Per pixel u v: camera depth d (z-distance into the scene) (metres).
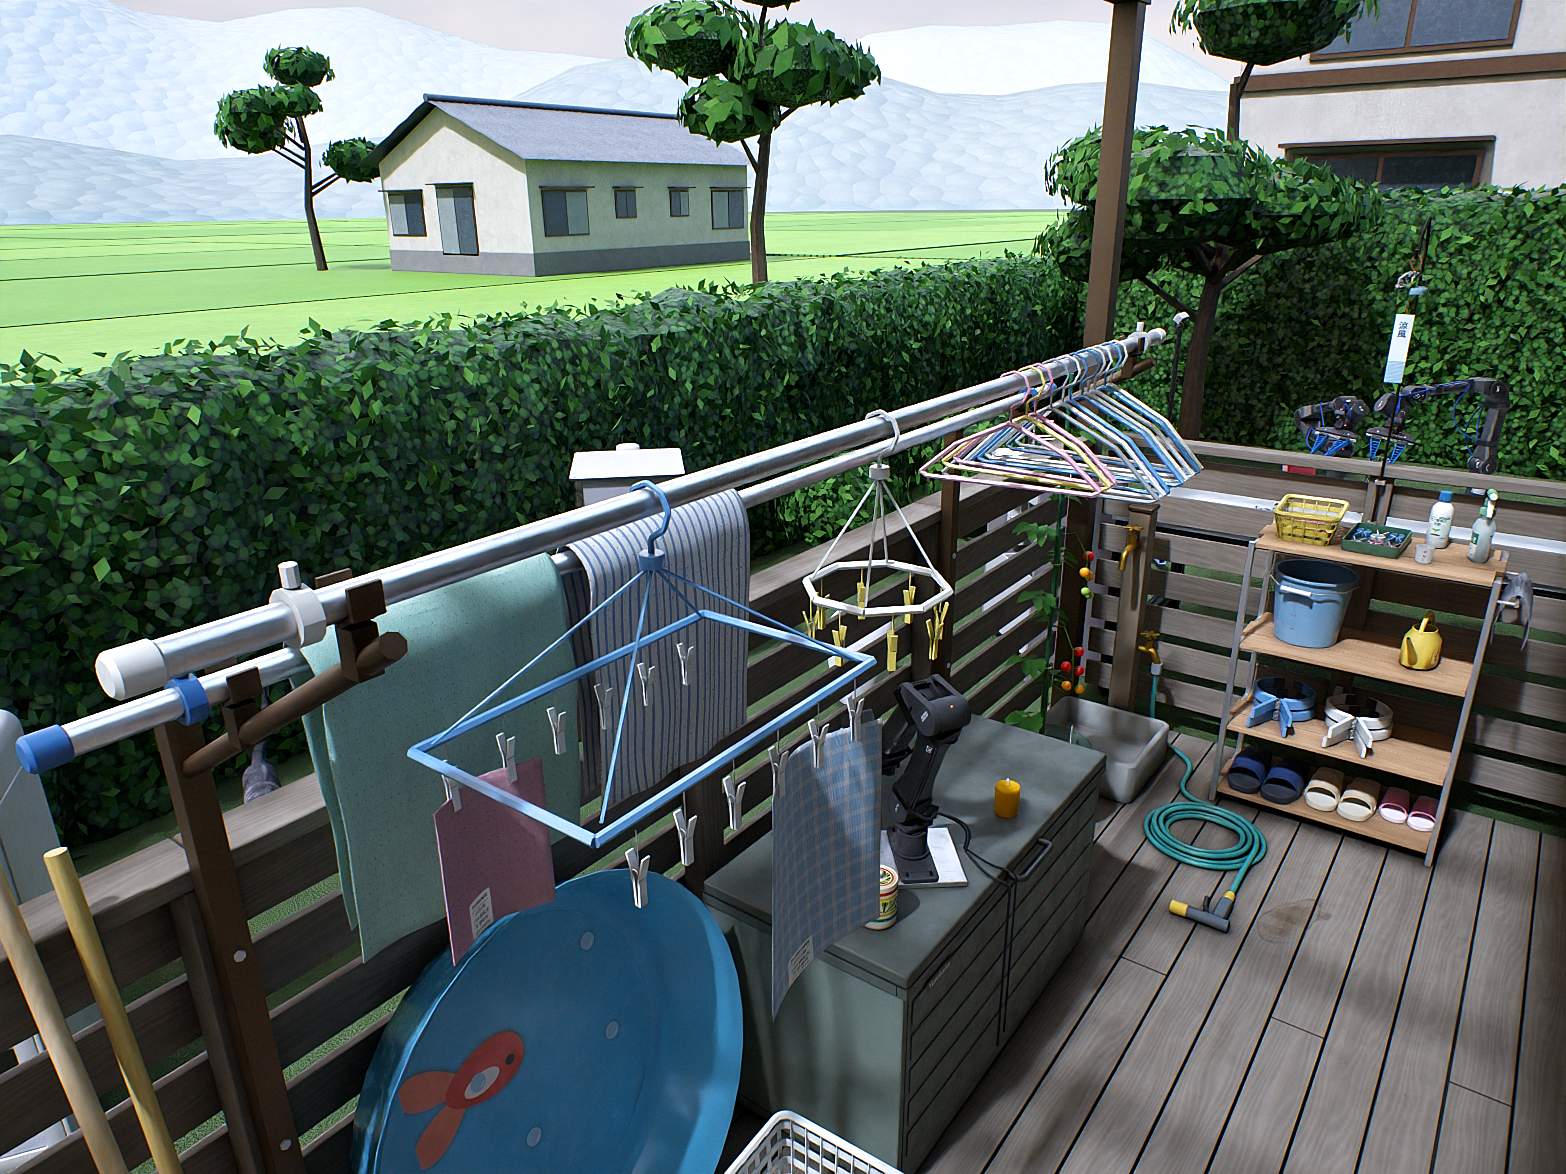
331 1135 1.619
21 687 2.946
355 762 1.168
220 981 1.330
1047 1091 2.264
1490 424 3.699
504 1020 1.815
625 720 1.534
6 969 1.130
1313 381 7.689
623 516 1.100
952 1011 2.047
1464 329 7.083
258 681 1.071
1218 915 2.764
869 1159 1.804
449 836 1.196
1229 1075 2.298
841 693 2.626
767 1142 1.879
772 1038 2.093
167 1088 1.382
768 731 1.166
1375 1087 2.263
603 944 1.994
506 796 1.041
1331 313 7.545
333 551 3.645
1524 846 3.088
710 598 1.628
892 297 6.543
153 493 3.150
